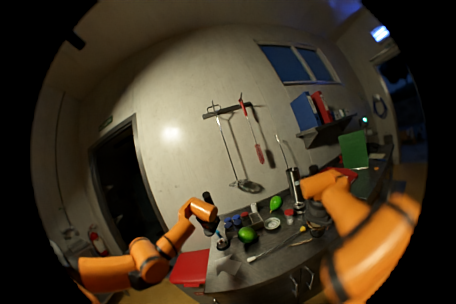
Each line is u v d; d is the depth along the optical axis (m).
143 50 0.815
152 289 0.541
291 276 0.233
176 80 0.826
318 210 0.246
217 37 0.871
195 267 0.509
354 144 0.500
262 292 0.224
